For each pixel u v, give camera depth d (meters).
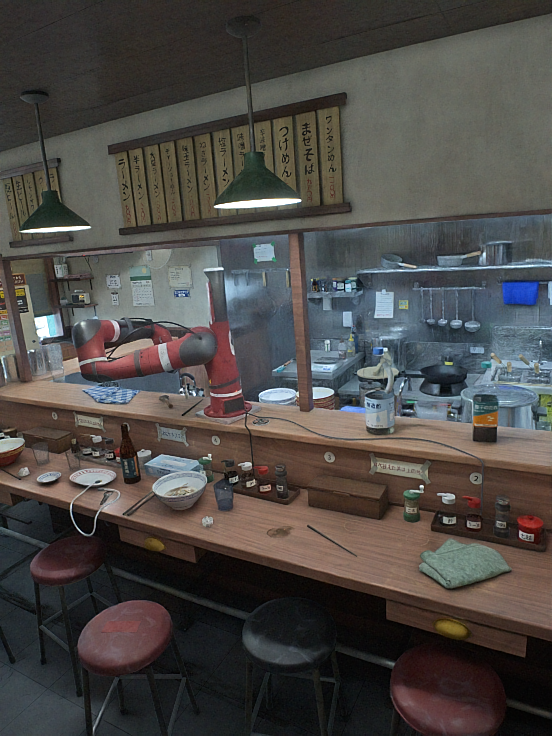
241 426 1.992
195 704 1.881
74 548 2.108
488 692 1.299
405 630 2.027
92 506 1.906
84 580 2.756
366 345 4.205
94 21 1.246
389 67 1.618
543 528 1.513
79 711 1.937
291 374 3.762
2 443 2.442
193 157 2.034
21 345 2.948
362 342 4.207
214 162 2.014
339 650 1.932
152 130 2.116
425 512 1.697
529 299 3.489
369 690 1.947
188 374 3.019
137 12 1.220
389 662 1.841
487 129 1.531
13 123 2.100
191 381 4.440
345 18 1.346
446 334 3.900
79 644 1.589
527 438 1.673
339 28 1.410
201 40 1.423
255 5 1.234
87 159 2.328
